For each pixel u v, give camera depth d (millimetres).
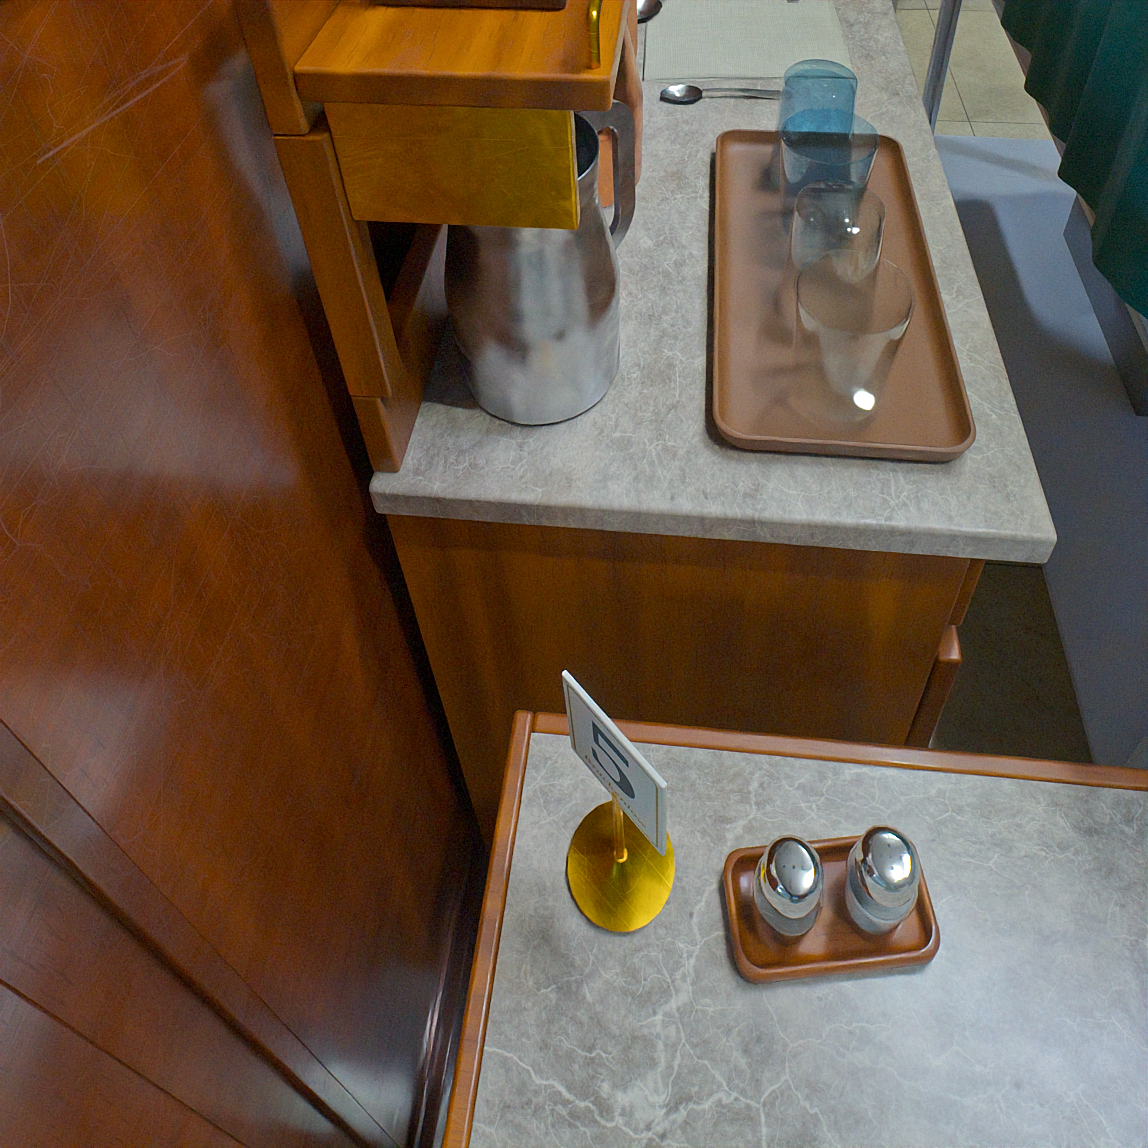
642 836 559
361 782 684
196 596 445
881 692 719
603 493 595
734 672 723
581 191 551
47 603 341
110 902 378
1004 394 649
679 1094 478
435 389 665
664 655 718
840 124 915
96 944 377
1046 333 1543
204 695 456
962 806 576
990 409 639
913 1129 466
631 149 668
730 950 523
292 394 545
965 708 1289
